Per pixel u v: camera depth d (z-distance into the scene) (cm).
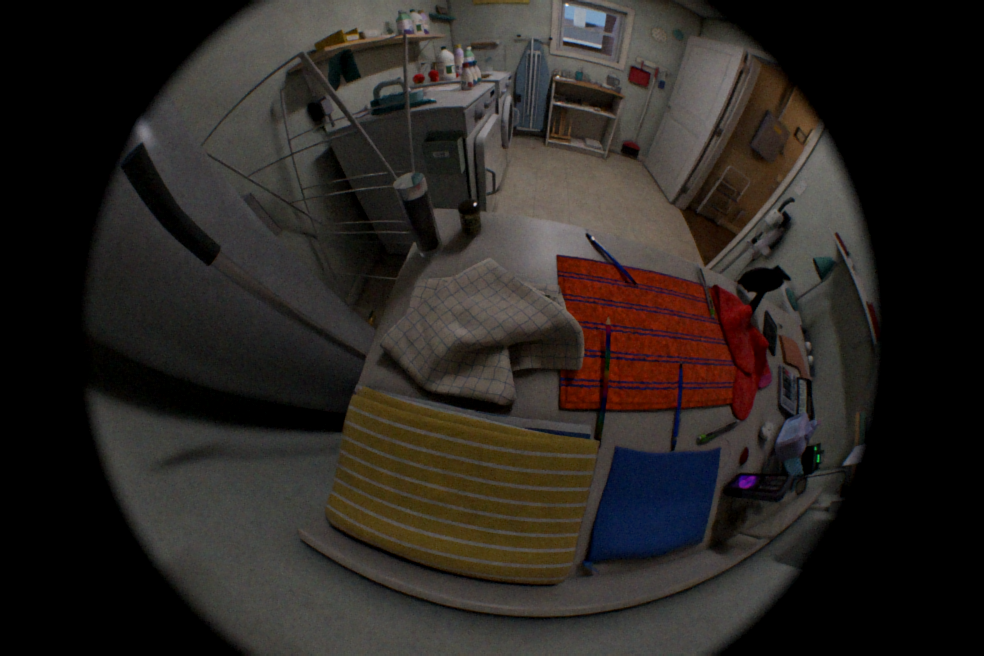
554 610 11.4
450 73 89.3
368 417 24.3
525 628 10.4
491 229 38.8
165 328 13.4
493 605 12.5
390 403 25.1
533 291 29.0
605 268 34.1
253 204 34.1
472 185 92.6
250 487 19.5
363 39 38.0
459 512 20.1
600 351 28.9
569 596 13.4
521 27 94.1
